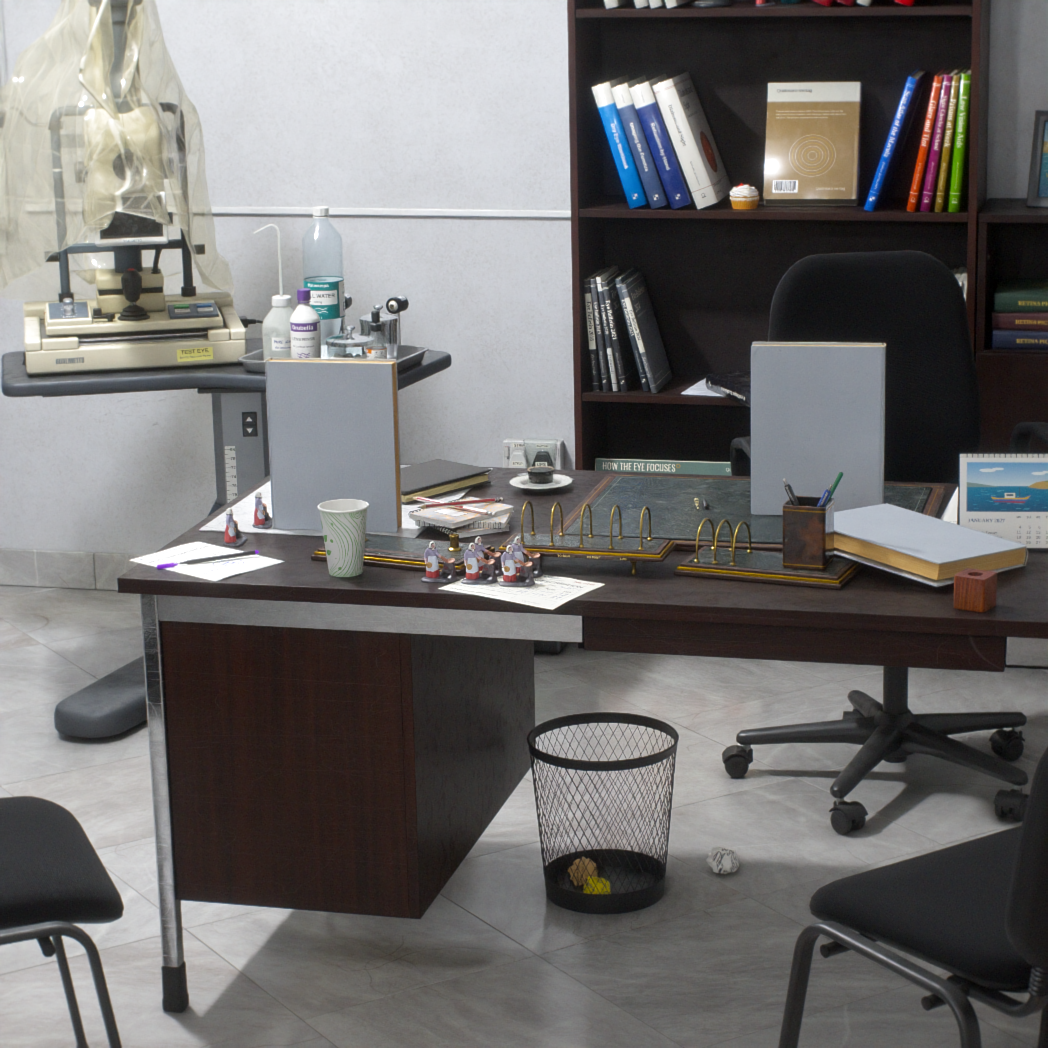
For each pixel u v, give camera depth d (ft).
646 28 20.159
